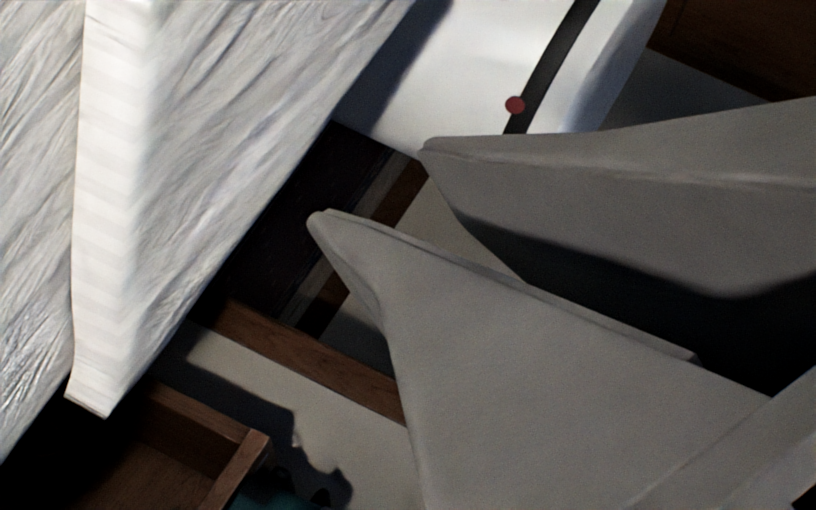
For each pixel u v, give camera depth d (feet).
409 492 8.437
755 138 0.397
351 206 13.623
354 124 5.229
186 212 2.427
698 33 9.405
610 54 4.739
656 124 0.440
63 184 2.215
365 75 4.942
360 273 0.452
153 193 2.240
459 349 0.368
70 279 2.444
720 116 0.422
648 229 0.432
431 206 14.825
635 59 5.383
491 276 0.402
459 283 0.404
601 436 0.302
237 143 2.473
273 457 7.039
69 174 2.215
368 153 13.075
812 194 0.356
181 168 2.294
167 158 2.213
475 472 0.312
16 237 2.164
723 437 0.281
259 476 6.658
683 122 0.431
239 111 2.398
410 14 4.792
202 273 2.688
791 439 0.271
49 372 2.566
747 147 0.395
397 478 8.468
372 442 8.548
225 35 2.154
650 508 0.272
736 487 0.266
